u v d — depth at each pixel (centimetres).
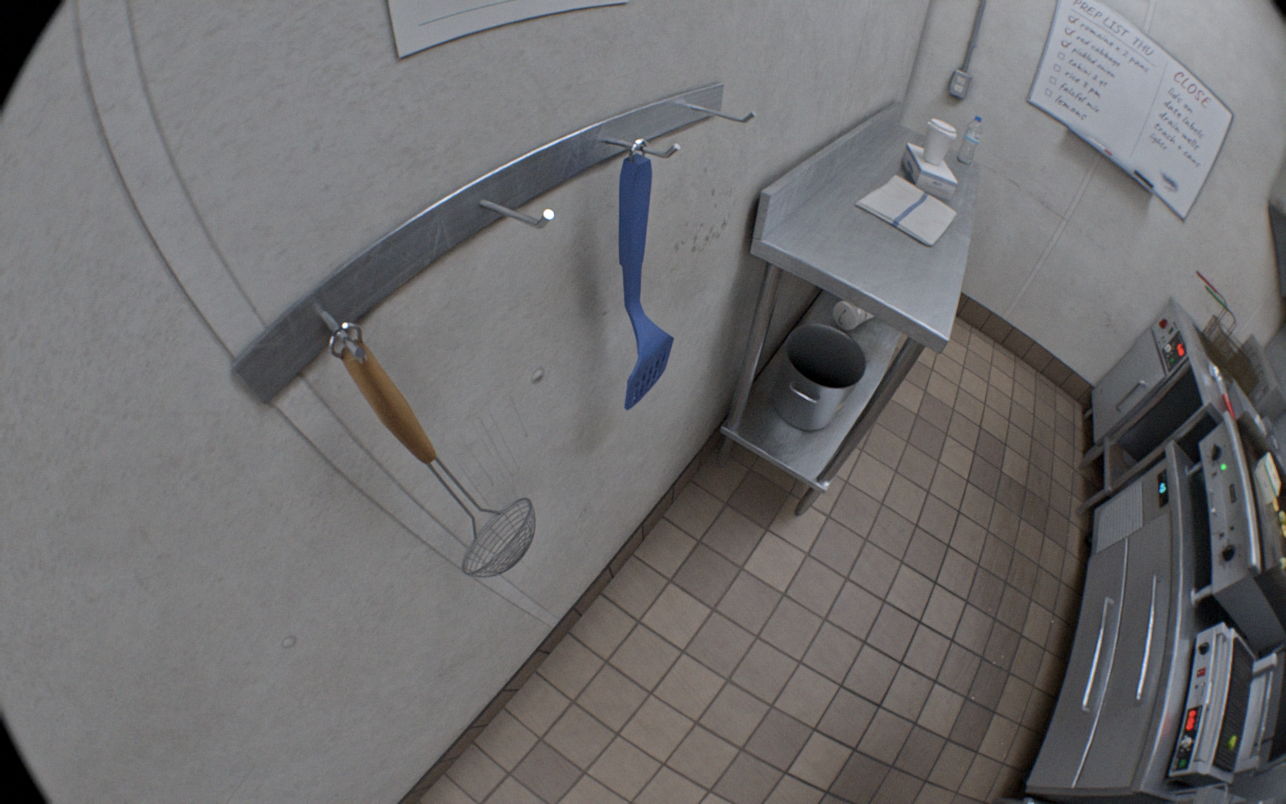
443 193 25.8
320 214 18.8
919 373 180.8
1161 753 31.8
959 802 82.4
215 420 17.5
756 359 104.5
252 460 21.2
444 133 22.9
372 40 14.4
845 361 127.9
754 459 154.2
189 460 16.2
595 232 42.9
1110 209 109.6
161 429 13.7
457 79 20.8
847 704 107.5
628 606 124.8
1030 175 130.2
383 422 26.6
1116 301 131.5
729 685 112.1
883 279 73.2
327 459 27.7
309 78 12.9
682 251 61.0
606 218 43.0
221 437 18.3
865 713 105.4
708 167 53.6
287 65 11.3
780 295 125.1
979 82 117.1
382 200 22.1
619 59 30.4
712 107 44.9
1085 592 105.0
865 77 86.8
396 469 35.4
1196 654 41.9
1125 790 34.5
